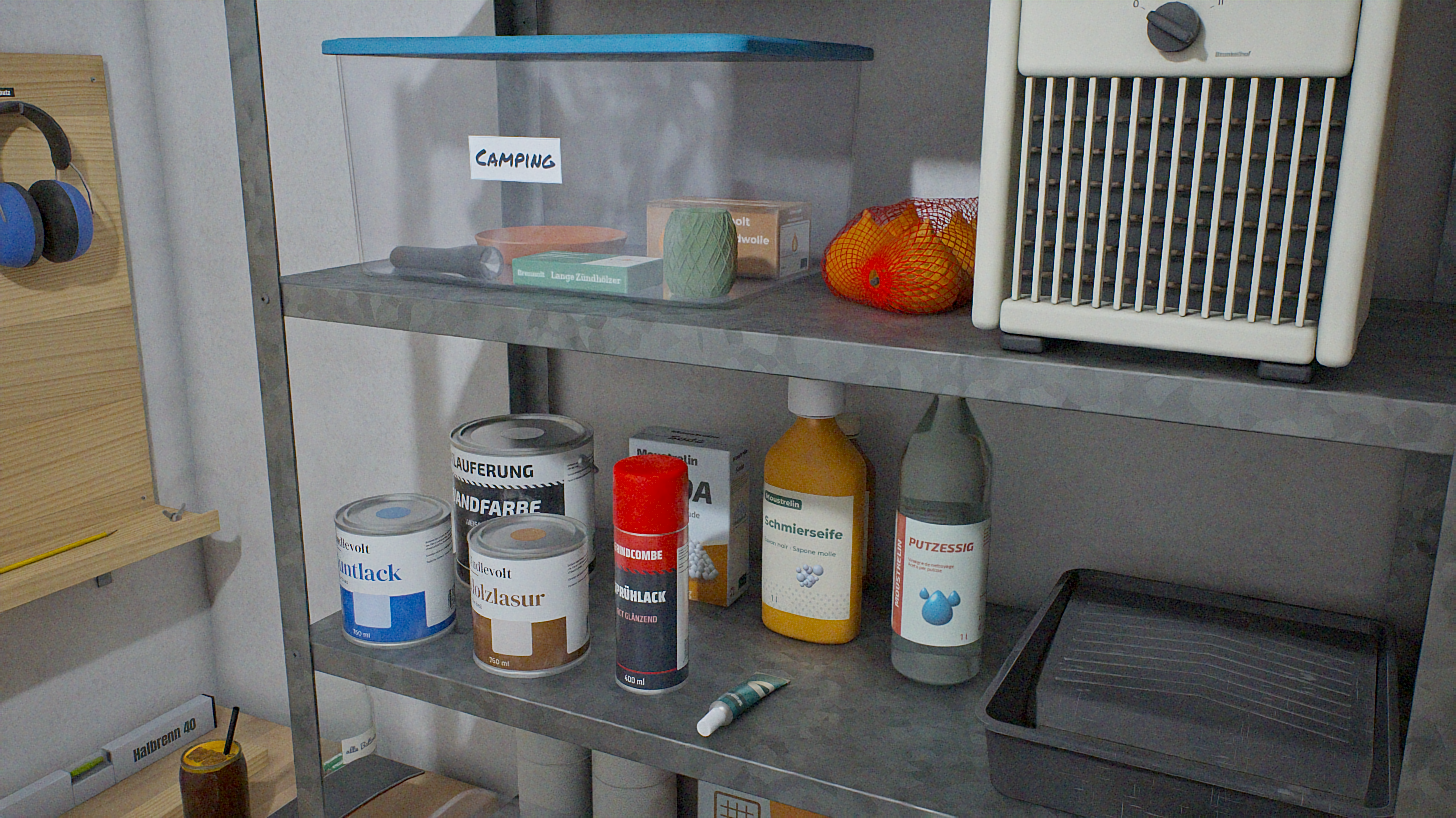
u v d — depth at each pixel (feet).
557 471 4.069
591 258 3.439
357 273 3.704
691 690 3.515
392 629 3.743
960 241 3.241
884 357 2.733
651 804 4.606
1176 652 3.471
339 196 5.123
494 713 3.520
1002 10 2.511
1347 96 2.313
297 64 5.065
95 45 5.198
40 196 4.859
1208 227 2.488
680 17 4.243
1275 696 3.259
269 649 5.974
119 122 5.341
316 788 3.935
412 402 5.198
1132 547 3.947
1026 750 2.916
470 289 3.431
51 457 5.184
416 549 3.711
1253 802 2.696
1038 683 3.372
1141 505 3.904
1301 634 3.519
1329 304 2.321
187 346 5.751
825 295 3.380
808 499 3.697
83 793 5.265
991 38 2.539
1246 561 3.797
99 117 5.190
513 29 4.485
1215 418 2.444
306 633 3.791
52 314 5.109
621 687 3.525
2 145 4.838
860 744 3.234
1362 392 2.335
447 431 5.146
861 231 3.245
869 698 3.478
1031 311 2.616
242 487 5.799
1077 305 2.580
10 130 4.859
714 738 3.257
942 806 2.958
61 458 5.225
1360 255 2.280
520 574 3.499
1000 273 2.646
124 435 5.484
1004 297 2.680
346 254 5.178
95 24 5.187
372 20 4.842
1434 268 3.393
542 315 3.129
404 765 5.106
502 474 4.023
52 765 5.435
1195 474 3.807
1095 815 2.891
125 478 5.516
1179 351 2.495
